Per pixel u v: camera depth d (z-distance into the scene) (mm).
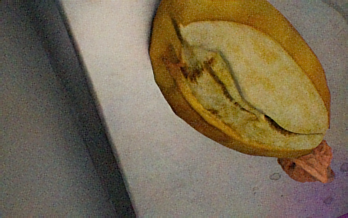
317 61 198
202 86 183
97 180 307
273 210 311
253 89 179
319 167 241
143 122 248
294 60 185
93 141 331
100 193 305
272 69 178
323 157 244
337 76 253
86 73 224
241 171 284
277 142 205
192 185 283
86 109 338
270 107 185
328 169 250
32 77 211
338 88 258
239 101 186
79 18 207
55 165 210
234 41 170
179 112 198
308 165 239
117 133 249
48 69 248
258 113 190
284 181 296
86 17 207
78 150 270
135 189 276
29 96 198
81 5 203
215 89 182
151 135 254
